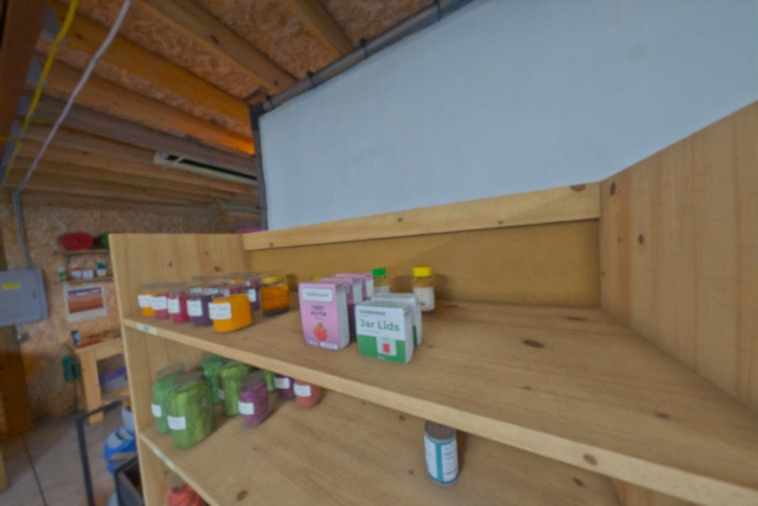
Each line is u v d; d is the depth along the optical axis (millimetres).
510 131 599
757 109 169
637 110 487
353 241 714
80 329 2691
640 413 186
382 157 787
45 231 2509
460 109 652
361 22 1014
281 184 1053
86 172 2194
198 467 536
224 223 3274
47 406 2474
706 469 141
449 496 436
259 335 430
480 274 545
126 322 635
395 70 733
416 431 592
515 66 581
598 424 179
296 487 474
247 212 4586
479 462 498
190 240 798
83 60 1098
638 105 485
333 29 984
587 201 428
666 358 259
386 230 635
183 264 778
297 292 846
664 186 264
